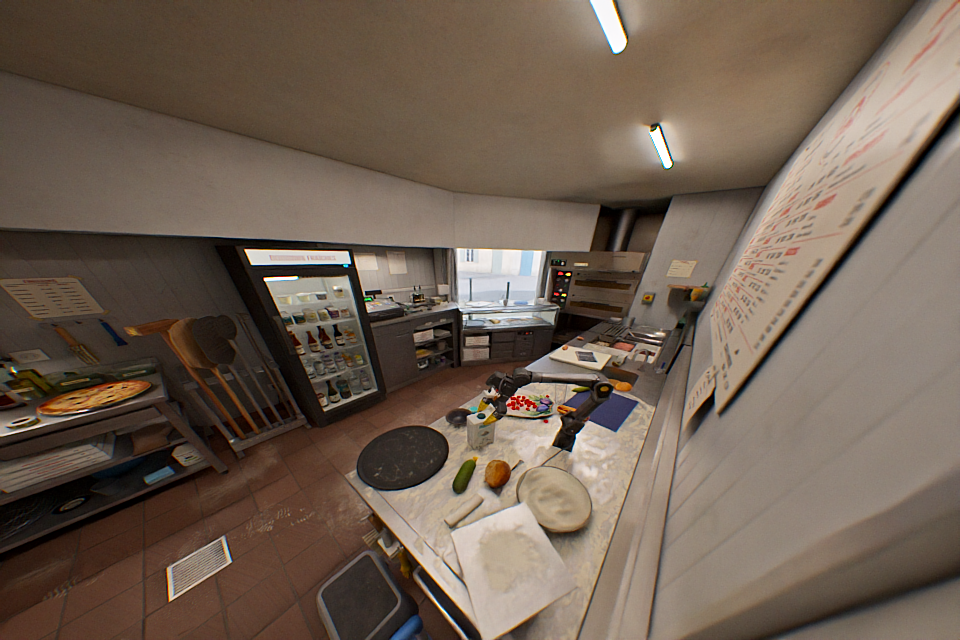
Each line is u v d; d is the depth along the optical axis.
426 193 2.136
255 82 0.866
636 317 2.861
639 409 1.260
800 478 0.221
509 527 0.541
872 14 0.579
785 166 1.365
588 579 0.592
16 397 1.239
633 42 0.670
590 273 3.061
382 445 0.986
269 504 1.466
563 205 2.649
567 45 0.684
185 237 1.487
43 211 0.973
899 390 0.173
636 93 0.877
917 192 0.252
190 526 1.340
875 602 0.120
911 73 0.363
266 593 1.086
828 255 0.341
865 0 0.549
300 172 1.487
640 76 0.795
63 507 1.263
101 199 1.053
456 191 2.322
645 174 1.726
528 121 1.077
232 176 1.297
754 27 0.618
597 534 0.688
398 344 2.418
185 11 0.611
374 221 1.904
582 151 1.372
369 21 0.626
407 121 1.101
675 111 0.979
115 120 1.012
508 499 0.781
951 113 0.259
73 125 0.955
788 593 0.144
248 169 1.329
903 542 0.106
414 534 0.678
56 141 0.943
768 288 0.536
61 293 1.302
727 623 0.179
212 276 1.685
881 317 0.220
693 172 1.664
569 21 0.614
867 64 0.697
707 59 0.721
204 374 1.839
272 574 1.150
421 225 2.213
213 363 1.565
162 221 1.187
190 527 1.336
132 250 1.415
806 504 0.202
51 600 1.050
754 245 0.998
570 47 0.690
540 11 0.591
